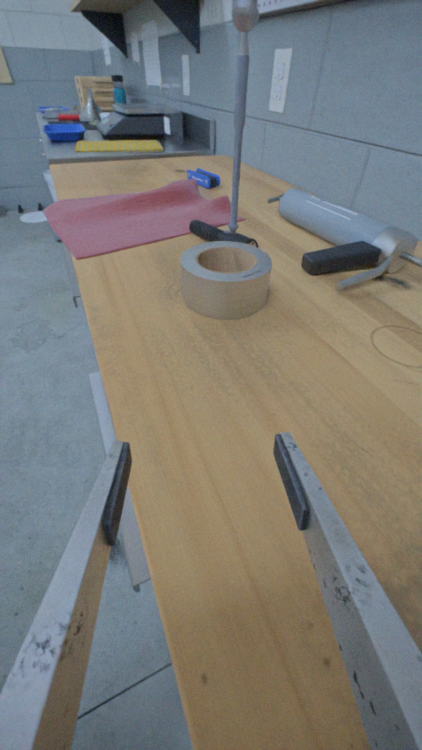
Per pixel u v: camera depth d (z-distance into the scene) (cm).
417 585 18.1
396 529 20.4
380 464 23.8
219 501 21.4
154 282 43.2
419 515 21.0
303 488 9.1
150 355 32.1
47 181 301.0
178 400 27.9
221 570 18.4
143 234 55.3
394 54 52.8
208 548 19.3
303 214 55.9
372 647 5.7
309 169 77.4
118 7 157.0
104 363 31.1
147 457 23.7
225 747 13.6
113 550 99.1
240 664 15.5
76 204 65.5
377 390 29.4
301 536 19.9
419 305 40.6
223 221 60.6
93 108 172.8
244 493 21.8
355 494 22.0
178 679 15.1
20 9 247.3
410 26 49.6
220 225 59.4
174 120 131.6
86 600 6.9
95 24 173.1
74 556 7.2
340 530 7.8
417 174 54.6
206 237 52.5
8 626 85.0
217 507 21.1
